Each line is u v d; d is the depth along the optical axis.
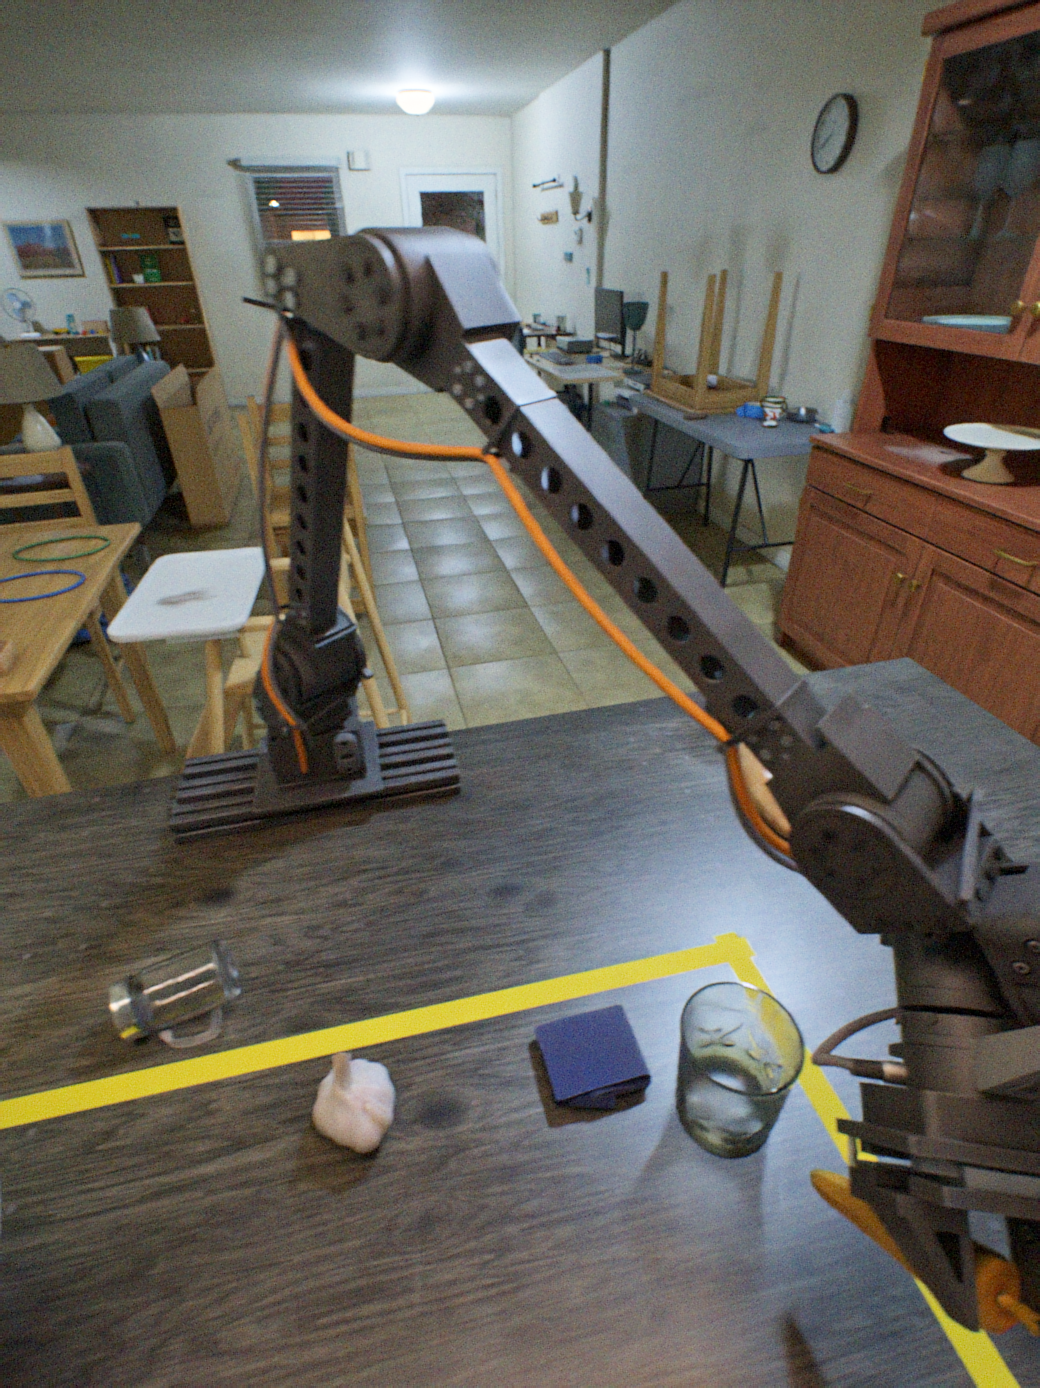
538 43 4.448
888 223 2.591
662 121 4.084
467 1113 0.518
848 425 2.794
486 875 0.713
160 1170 0.490
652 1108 0.518
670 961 0.623
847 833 0.337
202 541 4.098
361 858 0.736
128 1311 0.425
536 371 7.419
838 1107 0.515
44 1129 0.515
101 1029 0.581
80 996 0.607
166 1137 0.509
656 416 3.396
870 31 2.541
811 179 2.951
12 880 0.722
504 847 0.745
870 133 2.610
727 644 0.359
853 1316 0.416
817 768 0.351
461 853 0.739
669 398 3.484
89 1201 0.475
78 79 5.040
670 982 0.605
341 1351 0.408
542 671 2.766
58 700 2.668
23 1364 0.406
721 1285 0.429
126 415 3.760
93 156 6.350
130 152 6.396
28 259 6.596
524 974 0.615
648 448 4.060
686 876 0.705
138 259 6.777
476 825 0.774
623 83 4.492
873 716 0.364
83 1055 0.562
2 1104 0.531
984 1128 0.306
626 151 4.594
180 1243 0.454
